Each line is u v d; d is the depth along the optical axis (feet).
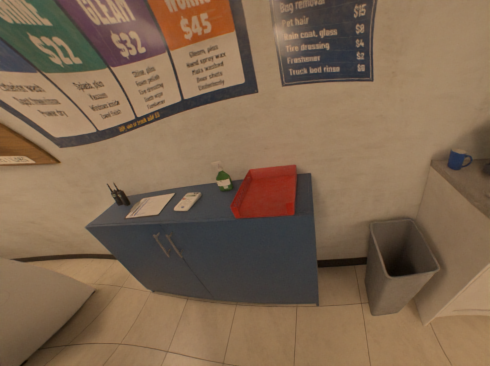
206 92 2.637
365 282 4.330
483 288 2.279
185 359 3.325
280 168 3.343
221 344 3.615
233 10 1.929
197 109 2.816
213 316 4.211
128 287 5.031
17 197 4.365
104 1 2.012
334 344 3.394
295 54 2.260
